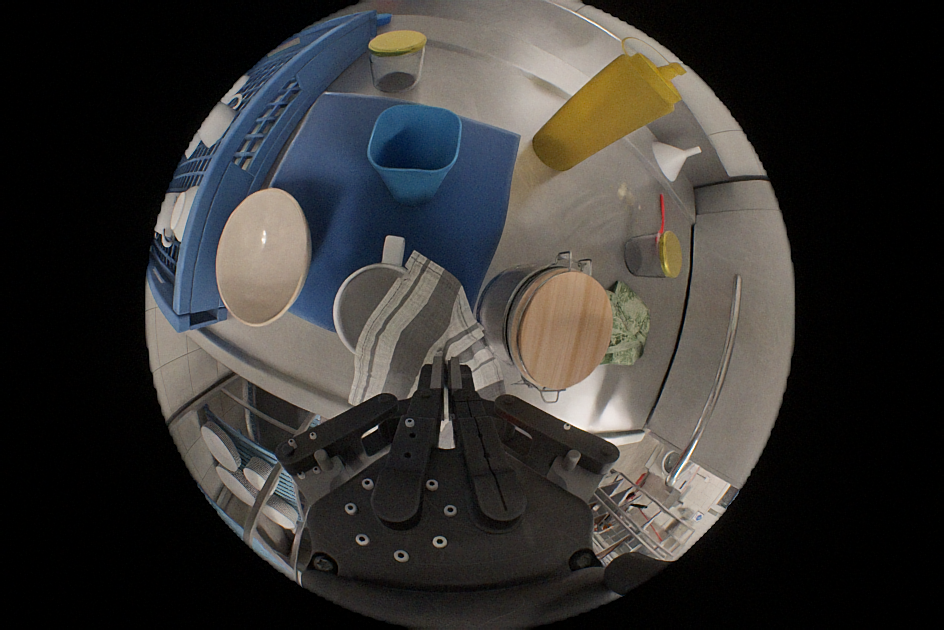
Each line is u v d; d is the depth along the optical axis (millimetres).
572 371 165
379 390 205
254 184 151
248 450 433
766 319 139
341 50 115
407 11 120
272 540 477
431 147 173
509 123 233
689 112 153
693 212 343
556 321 155
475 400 93
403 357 171
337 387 222
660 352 357
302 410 834
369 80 178
